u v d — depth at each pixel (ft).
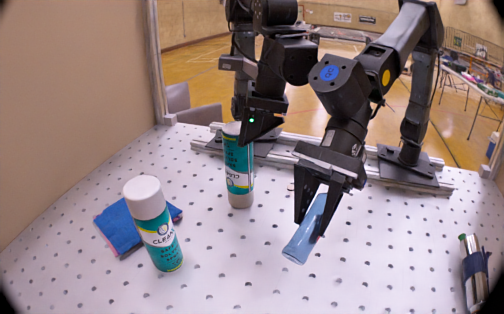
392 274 1.254
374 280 1.246
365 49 1.194
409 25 1.138
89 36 1.969
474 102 13.337
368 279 1.262
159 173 2.308
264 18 1.217
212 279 1.355
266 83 1.441
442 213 1.618
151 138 2.930
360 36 50.150
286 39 1.213
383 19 68.549
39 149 1.680
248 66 1.434
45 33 1.485
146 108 3.029
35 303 0.958
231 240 1.626
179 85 6.755
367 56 1.158
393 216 1.692
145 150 2.687
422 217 1.628
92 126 2.267
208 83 15.214
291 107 11.381
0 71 1.156
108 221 1.697
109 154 2.554
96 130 2.327
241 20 1.947
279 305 1.190
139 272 1.364
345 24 74.538
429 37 1.319
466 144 8.050
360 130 1.097
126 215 1.754
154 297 1.217
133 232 1.608
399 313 1.004
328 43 33.119
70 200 1.920
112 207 1.823
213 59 22.252
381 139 8.630
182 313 1.141
